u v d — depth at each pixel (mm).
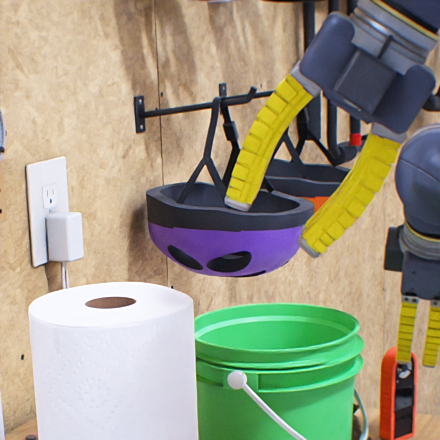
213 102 1541
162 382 815
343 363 1009
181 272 1782
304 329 1126
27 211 1388
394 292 2930
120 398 807
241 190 788
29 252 1399
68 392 814
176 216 1524
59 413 824
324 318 1111
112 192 1570
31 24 1360
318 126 2172
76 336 800
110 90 1543
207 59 1810
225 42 1868
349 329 1073
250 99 1522
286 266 2193
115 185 1576
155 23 1645
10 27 1322
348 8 2178
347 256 2539
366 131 2611
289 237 1505
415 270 1040
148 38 1628
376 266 2758
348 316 1074
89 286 910
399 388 1249
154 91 1657
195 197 1665
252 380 982
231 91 1903
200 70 1790
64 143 1450
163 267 1725
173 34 1697
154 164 1674
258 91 2008
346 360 997
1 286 1351
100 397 808
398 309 2980
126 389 806
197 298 1842
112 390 805
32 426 1386
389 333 2916
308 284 2315
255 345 1141
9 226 1356
